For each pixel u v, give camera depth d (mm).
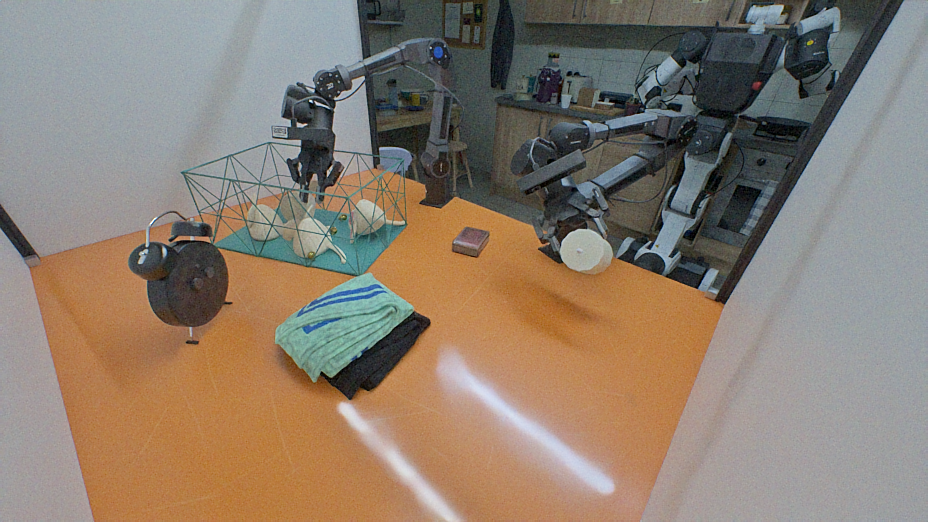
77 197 793
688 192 1930
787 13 2016
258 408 499
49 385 482
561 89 2994
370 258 822
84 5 696
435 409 508
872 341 121
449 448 462
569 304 718
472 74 3812
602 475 440
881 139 234
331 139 776
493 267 821
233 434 466
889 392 100
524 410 512
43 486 327
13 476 293
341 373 526
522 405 519
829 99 529
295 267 791
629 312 704
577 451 465
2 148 689
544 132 2897
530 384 551
